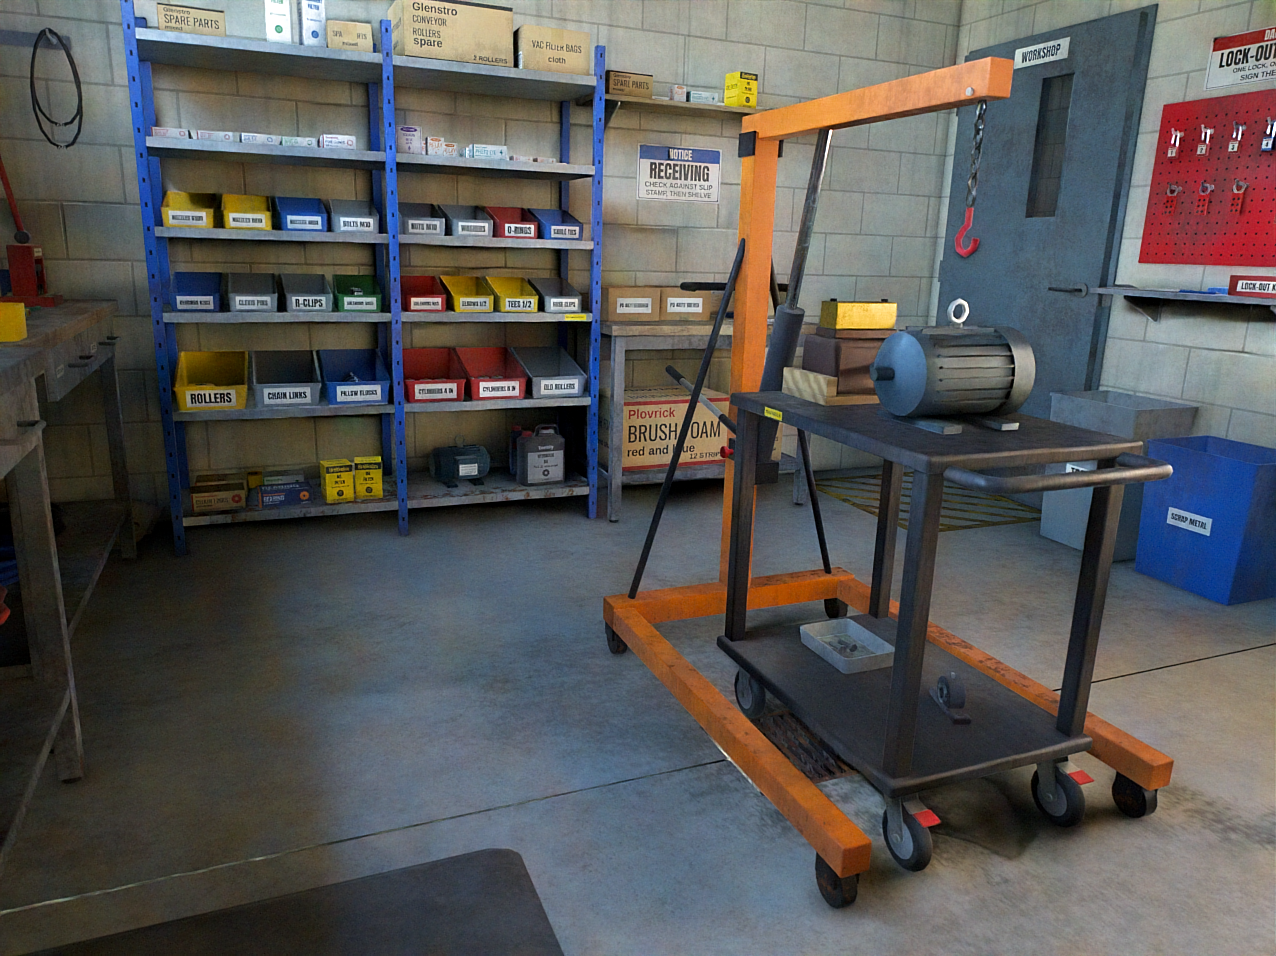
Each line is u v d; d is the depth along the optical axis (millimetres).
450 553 3325
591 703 2265
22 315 1837
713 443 3947
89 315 2476
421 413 3883
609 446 3702
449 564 3211
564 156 3815
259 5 3302
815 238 4423
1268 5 3115
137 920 1504
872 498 4252
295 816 1787
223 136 3015
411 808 1824
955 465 1495
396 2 3223
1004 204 4189
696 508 4002
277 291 3552
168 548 3286
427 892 1571
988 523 3908
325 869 1640
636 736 2118
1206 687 2453
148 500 3551
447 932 1481
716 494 4241
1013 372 1713
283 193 3478
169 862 1645
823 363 1988
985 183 4288
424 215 3560
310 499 3405
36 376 1990
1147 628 2837
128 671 2356
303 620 2704
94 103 3182
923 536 1524
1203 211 3320
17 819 1422
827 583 2740
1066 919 1572
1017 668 2532
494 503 3983
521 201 3834
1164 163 3493
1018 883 1659
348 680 2345
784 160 4260
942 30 4421
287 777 1915
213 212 3057
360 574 3089
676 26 3912
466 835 1746
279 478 3496
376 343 3743
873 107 1884
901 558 3423
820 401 1956
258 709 2187
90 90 3168
